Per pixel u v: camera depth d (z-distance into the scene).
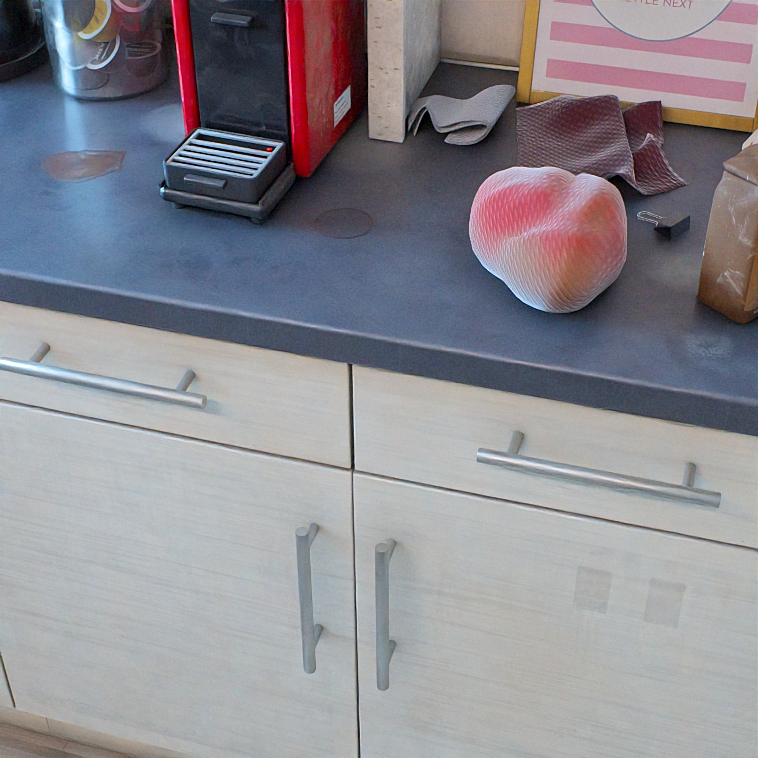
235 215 1.362
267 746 1.685
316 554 1.435
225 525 1.449
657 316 1.221
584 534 1.303
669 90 1.497
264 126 1.370
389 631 1.478
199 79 1.363
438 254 1.304
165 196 1.356
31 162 1.451
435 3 1.562
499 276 1.261
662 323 1.213
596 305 1.235
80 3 1.514
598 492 1.264
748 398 1.129
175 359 1.319
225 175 1.313
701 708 1.407
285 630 1.530
